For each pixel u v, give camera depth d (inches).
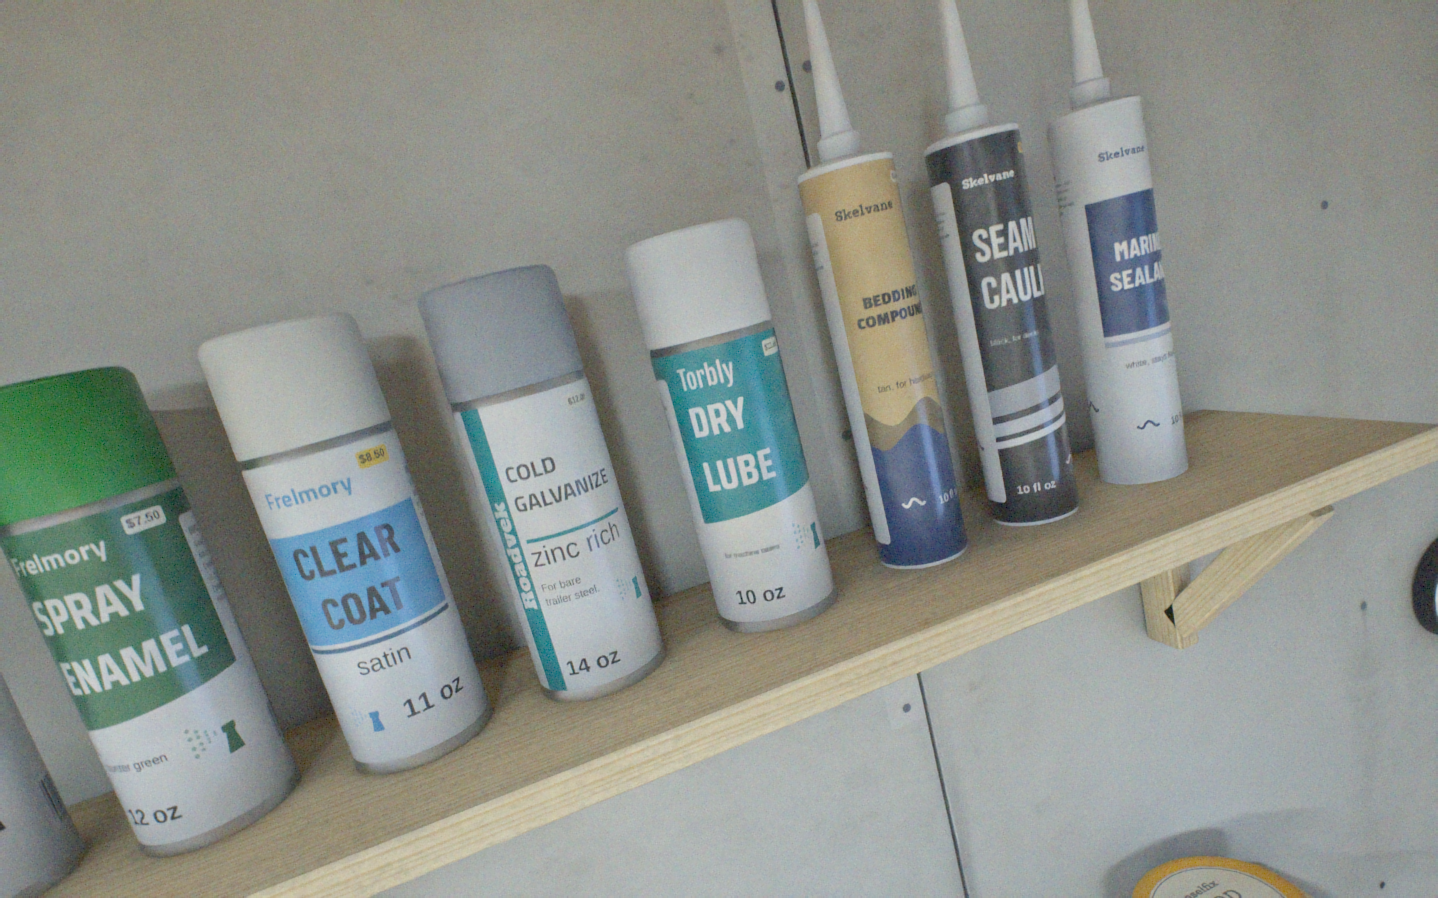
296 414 13.45
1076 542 17.23
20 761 13.85
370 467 14.15
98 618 12.99
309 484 13.65
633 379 19.47
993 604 15.43
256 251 16.77
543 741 14.55
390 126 17.20
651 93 18.70
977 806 24.30
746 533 16.29
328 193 17.02
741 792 21.85
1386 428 19.18
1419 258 26.68
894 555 18.21
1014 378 18.01
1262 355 25.24
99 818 16.04
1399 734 29.61
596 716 14.97
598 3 18.10
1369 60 24.92
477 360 14.32
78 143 15.64
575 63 18.12
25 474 12.46
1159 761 26.26
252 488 13.94
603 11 18.15
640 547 20.09
